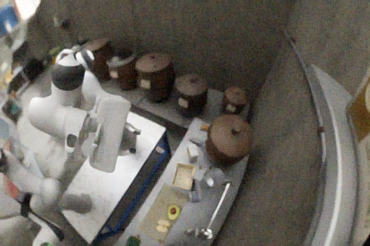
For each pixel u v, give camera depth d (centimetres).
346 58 10.0
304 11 30.5
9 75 218.2
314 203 13.4
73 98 30.0
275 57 87.0
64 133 24.4
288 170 32.9
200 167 74.8
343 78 12.6
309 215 12.7
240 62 113.8
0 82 198.3
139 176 128.6
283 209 24.2
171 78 125.1
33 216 21.3
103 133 30.4
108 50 152.1
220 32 101.8
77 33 209.7
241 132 55.5
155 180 125.1
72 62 26.1
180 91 108.8
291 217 18.6
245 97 109.4
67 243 50.1
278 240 16.8
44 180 37.8
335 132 5.4
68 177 128.3
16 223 36.5
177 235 52.6
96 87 61.3
